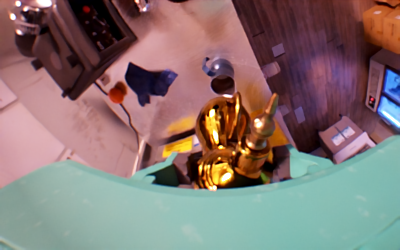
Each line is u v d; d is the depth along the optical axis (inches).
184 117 21.14
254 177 2.55
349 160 2.00
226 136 5.46
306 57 64.23
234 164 2.61
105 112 17.75
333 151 67.33
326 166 2.29
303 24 58.42
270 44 56.89
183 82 19.32
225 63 18.54
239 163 2.50
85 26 8.43
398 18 50.86
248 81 22.38
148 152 23.12
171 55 17.68
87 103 14.38
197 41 18.22
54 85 8.89
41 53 4.96
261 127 2.38
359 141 66.35
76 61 6.90
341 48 69.53
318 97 76.17
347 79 79.65
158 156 18.35
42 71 7.38
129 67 16.07
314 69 68.11
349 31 67.74
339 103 85.58
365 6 66.36
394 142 1.98
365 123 116.57
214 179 2.46
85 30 8.32
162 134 20.93
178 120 20.99
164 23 16.20
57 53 5.91
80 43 7.21
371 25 64.35
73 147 8.06
